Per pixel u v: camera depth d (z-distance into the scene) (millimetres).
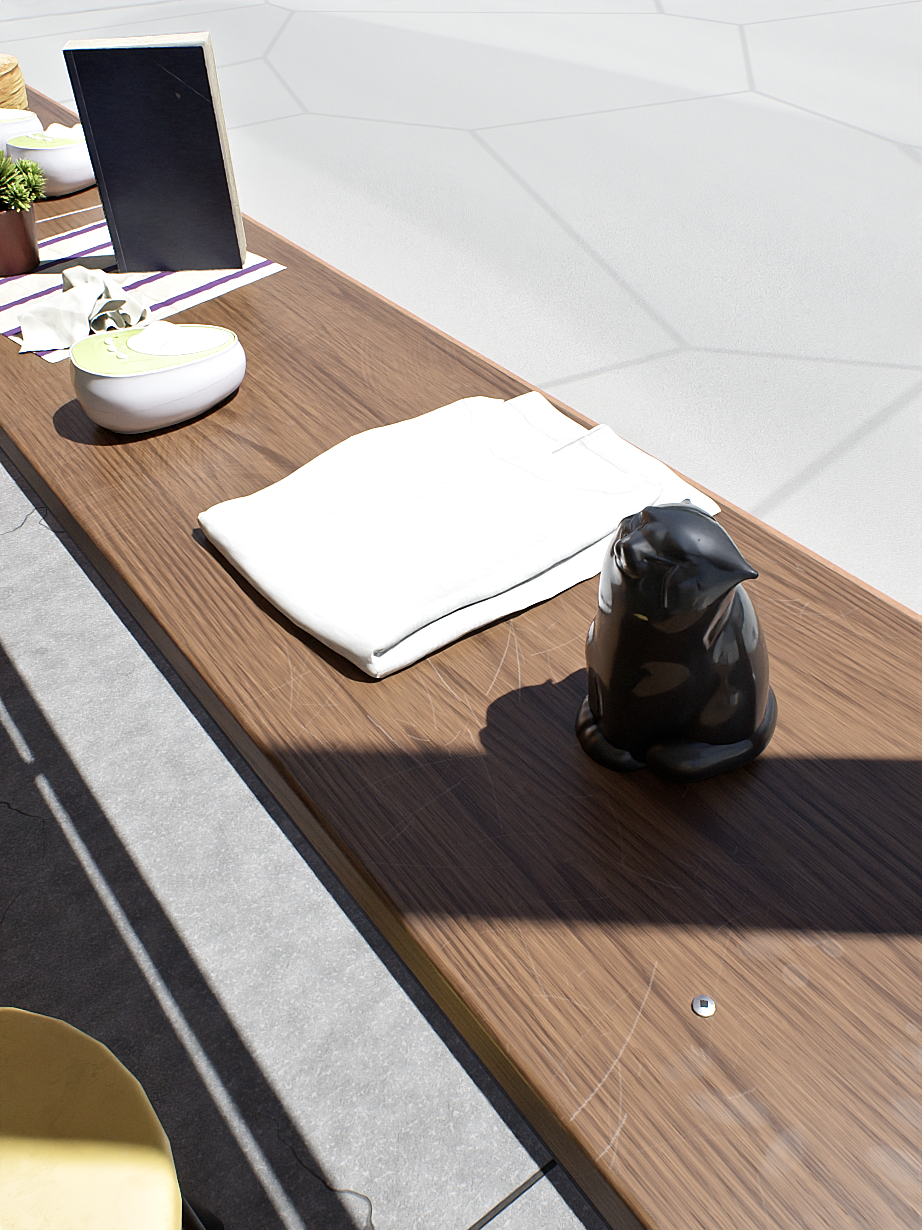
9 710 1855
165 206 886
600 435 684
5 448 758
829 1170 349
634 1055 381
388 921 440
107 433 721
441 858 448
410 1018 1399
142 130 845
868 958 407
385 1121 1298
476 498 622
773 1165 351
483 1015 394
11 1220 577
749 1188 346
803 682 521
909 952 408
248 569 582
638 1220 342
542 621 561
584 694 519
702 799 468
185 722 1820
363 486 647
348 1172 1254
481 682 527
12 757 1771
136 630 2007
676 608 412
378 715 512
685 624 416
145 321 850
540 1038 387
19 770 1749
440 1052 1362
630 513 611
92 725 1822
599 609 450
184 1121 1305
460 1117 1299
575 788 474
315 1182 1247
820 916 421
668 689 440
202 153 857
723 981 401
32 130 1157
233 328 837
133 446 707
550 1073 377
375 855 450
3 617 2048
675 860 444
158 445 707
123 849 1621
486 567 579
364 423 721
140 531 634
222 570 602
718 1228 337
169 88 824
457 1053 1360
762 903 427
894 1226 336
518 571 567
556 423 704
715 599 413
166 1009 1419
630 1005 395
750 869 439
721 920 421
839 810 461
